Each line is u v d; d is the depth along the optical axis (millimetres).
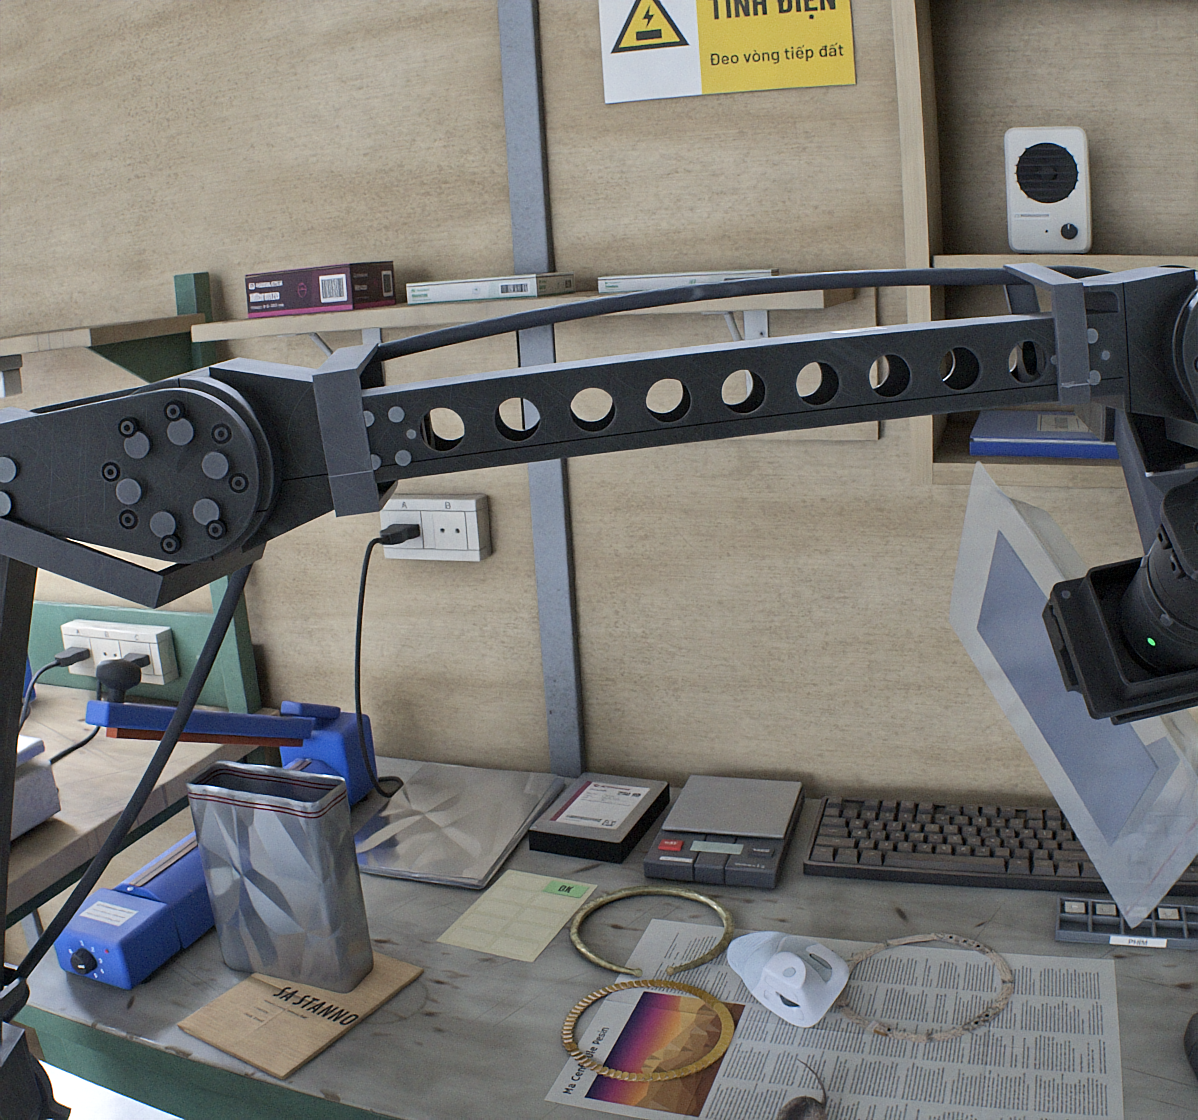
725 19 1091
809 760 1267
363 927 953
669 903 1062
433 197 1252
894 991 893
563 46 1159
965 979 897
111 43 1348
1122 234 1013
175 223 1378
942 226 1072
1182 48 945
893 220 1093
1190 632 458
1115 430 528
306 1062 844
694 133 1138
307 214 1311
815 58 1072
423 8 1199
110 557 395
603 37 1138
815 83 1079
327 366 418
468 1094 805
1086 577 511
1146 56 960
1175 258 806
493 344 1255
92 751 1358
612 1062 835
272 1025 887
